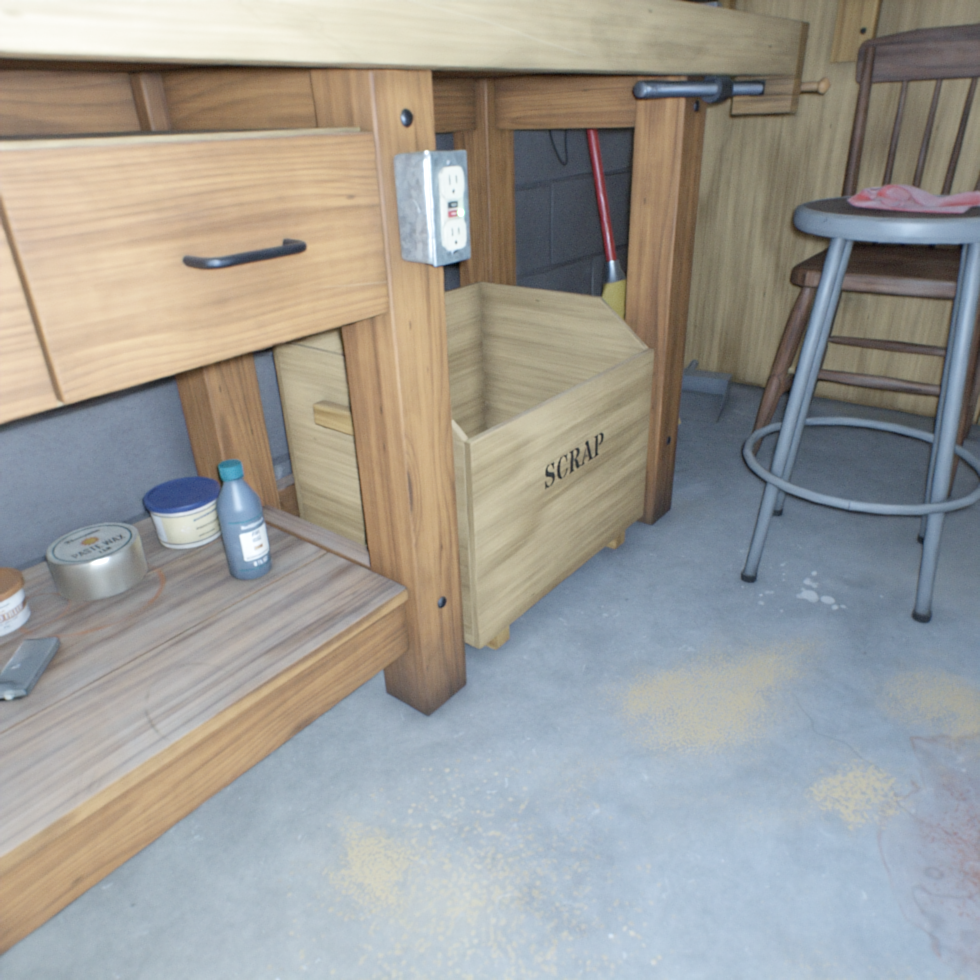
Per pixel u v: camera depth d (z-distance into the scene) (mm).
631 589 1347
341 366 1097
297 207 685
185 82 922
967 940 773
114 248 569
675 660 1172
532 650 1204
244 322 673
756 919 798
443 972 759
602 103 1307
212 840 907
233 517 965
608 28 837
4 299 521
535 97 1380
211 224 625
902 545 1452
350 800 952
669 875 846
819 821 904
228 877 862
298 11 541
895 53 1701
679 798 939
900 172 1854
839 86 1866
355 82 728
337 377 1113
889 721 1044
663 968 756
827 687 1108
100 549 986
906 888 825
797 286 2100
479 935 792
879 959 759
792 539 1484
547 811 928
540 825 910
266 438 1218
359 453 944
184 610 953
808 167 1973
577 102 1334
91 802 697
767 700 1088
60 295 548
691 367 2282
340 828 915
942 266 1576
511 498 1106
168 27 475
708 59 1035
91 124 924
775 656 1170
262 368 1321
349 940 792
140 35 464
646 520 1550
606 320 1378
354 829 913
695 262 2252
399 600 978
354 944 788
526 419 1083
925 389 1570
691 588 1344
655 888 833
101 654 880
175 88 938
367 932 799
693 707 1077
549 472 1172
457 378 1548
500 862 867
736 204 2118
